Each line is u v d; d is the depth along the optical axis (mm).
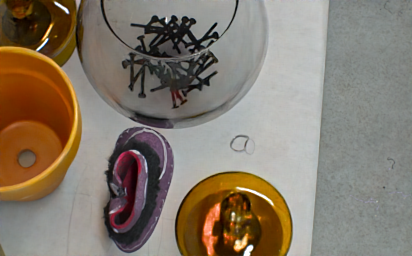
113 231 875
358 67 1811
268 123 983
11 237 941
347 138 1761
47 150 960
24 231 943
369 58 1817
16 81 912
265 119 985
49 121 960
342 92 1793
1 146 962
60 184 960
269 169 966
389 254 1686
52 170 831
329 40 1830
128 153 881
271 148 974
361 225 1705
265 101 992
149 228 933
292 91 996
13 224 946
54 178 850
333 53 1820
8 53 874
